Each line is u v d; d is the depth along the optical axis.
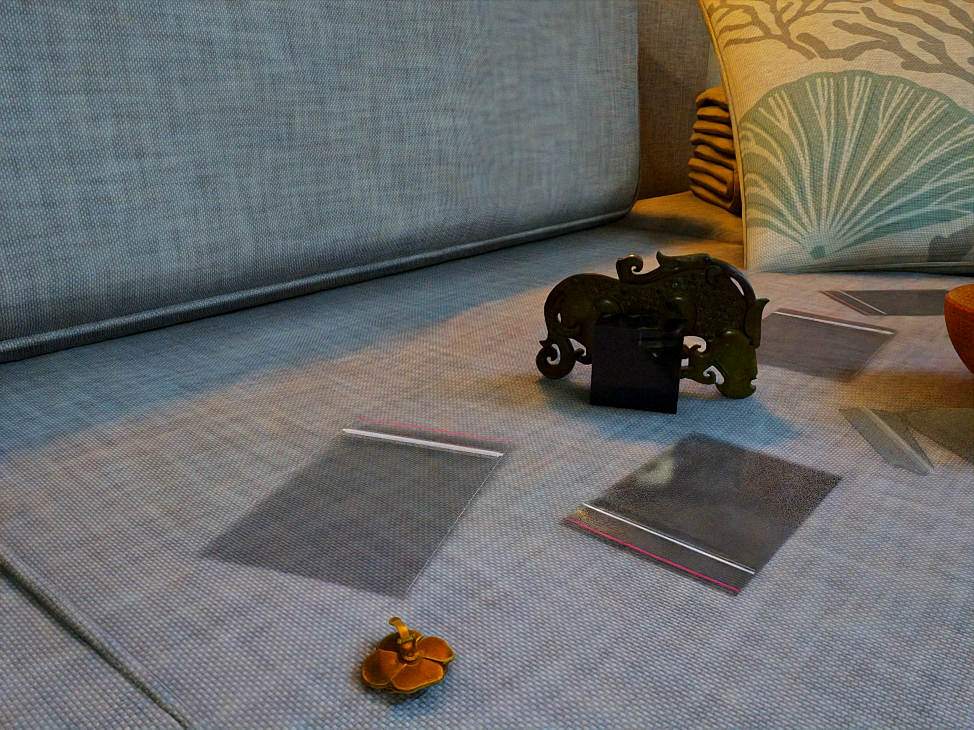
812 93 0.703
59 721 0.190
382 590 0.242
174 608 0.232
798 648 0.218
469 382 0.418
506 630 0.225
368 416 0.376
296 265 0.534
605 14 0.752
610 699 0.199
